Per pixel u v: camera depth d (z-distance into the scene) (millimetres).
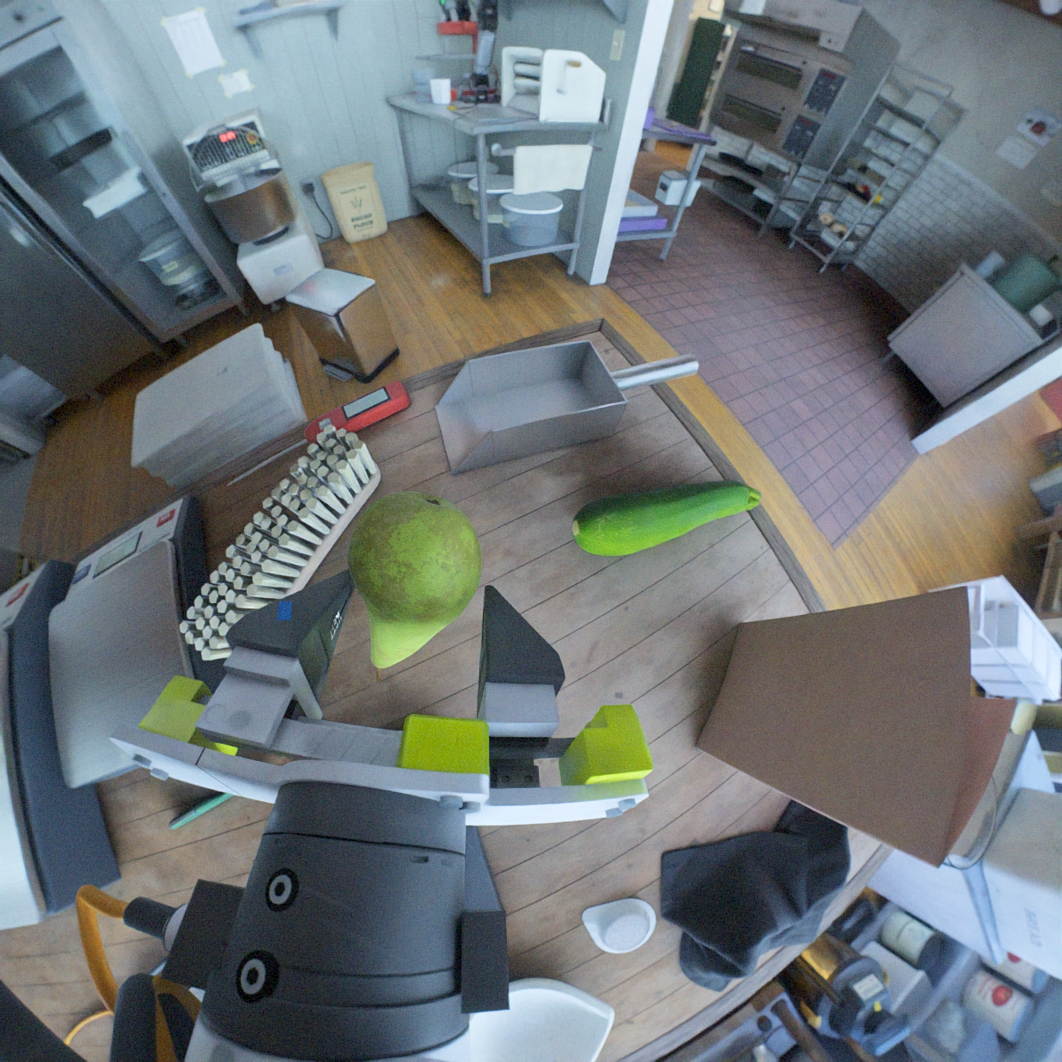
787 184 1953
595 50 834
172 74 713
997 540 1392
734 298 1962
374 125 1482
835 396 1679
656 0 558
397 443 319
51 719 156
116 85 487
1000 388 1019
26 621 167
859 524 1347
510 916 176
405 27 1026
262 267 1415
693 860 193
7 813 91
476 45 1108
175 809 177
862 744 110
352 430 315
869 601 1200
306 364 1518
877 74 1031
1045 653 721
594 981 153
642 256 2068
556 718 91
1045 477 1515
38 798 115
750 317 1889
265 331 1623
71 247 764
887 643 124
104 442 1303
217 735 65
